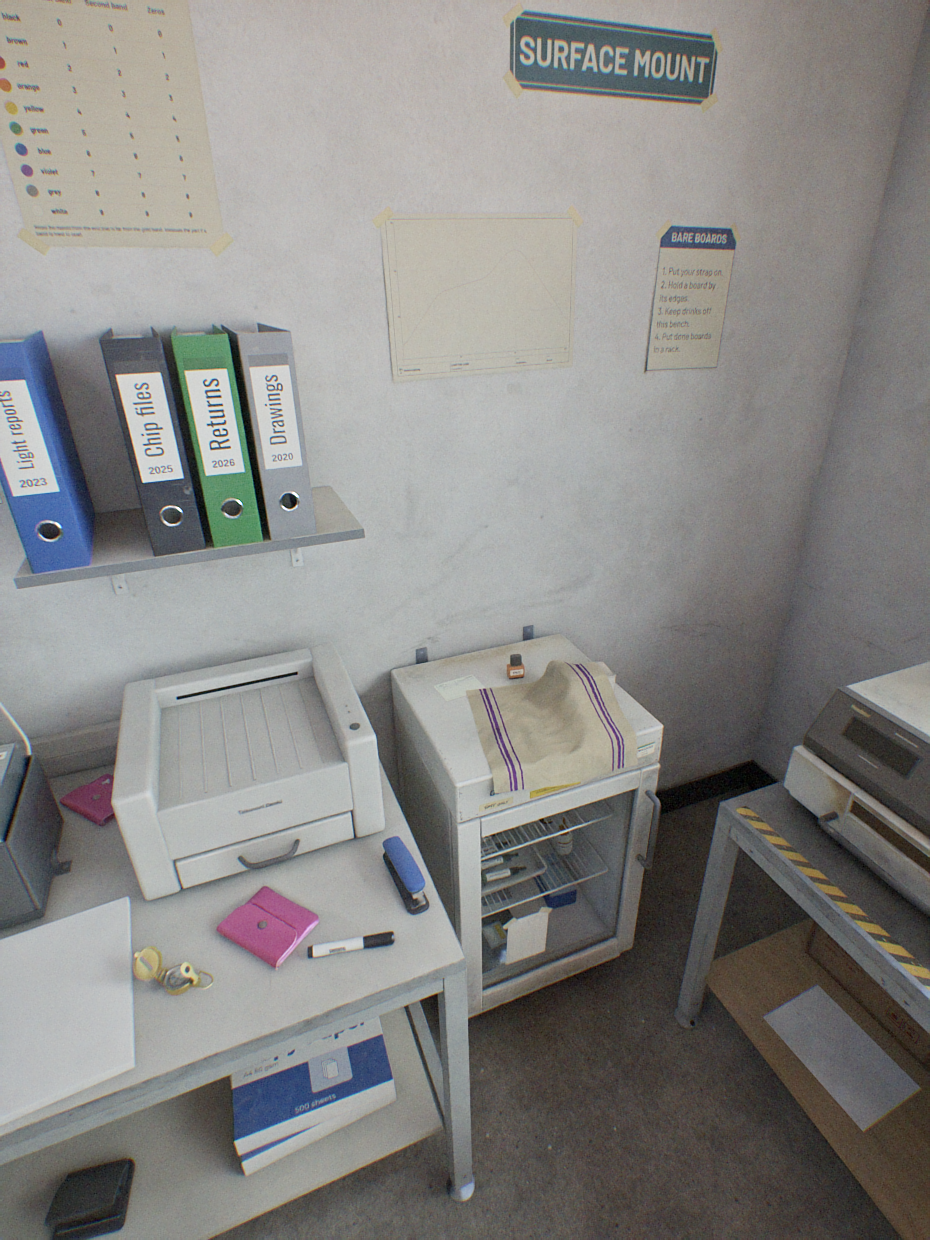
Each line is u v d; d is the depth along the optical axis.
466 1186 1.370
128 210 1.074
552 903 1.805
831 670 2.008
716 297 1.547
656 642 1.962
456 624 1.663
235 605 1.425
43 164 1.012
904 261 1.586
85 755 1.440
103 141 1.026
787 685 2.184
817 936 1.593
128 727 1.182
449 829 1.352
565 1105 1.511
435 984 1.025
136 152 1.047
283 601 1.462
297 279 1.208
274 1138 1.229
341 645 1.565
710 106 1.354
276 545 1.097
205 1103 1.340
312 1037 0.968
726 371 1.648
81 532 0.993
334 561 1.468
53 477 0.941
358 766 1.164
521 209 1.303
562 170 1.301
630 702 1.480
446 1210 1.343
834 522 1.901
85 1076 0.866
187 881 1.127
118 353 0.907
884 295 1.646
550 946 1.715
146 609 1.357
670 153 1.367
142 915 1.104
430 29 1.125
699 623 1.997
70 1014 0.940
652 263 1.454
